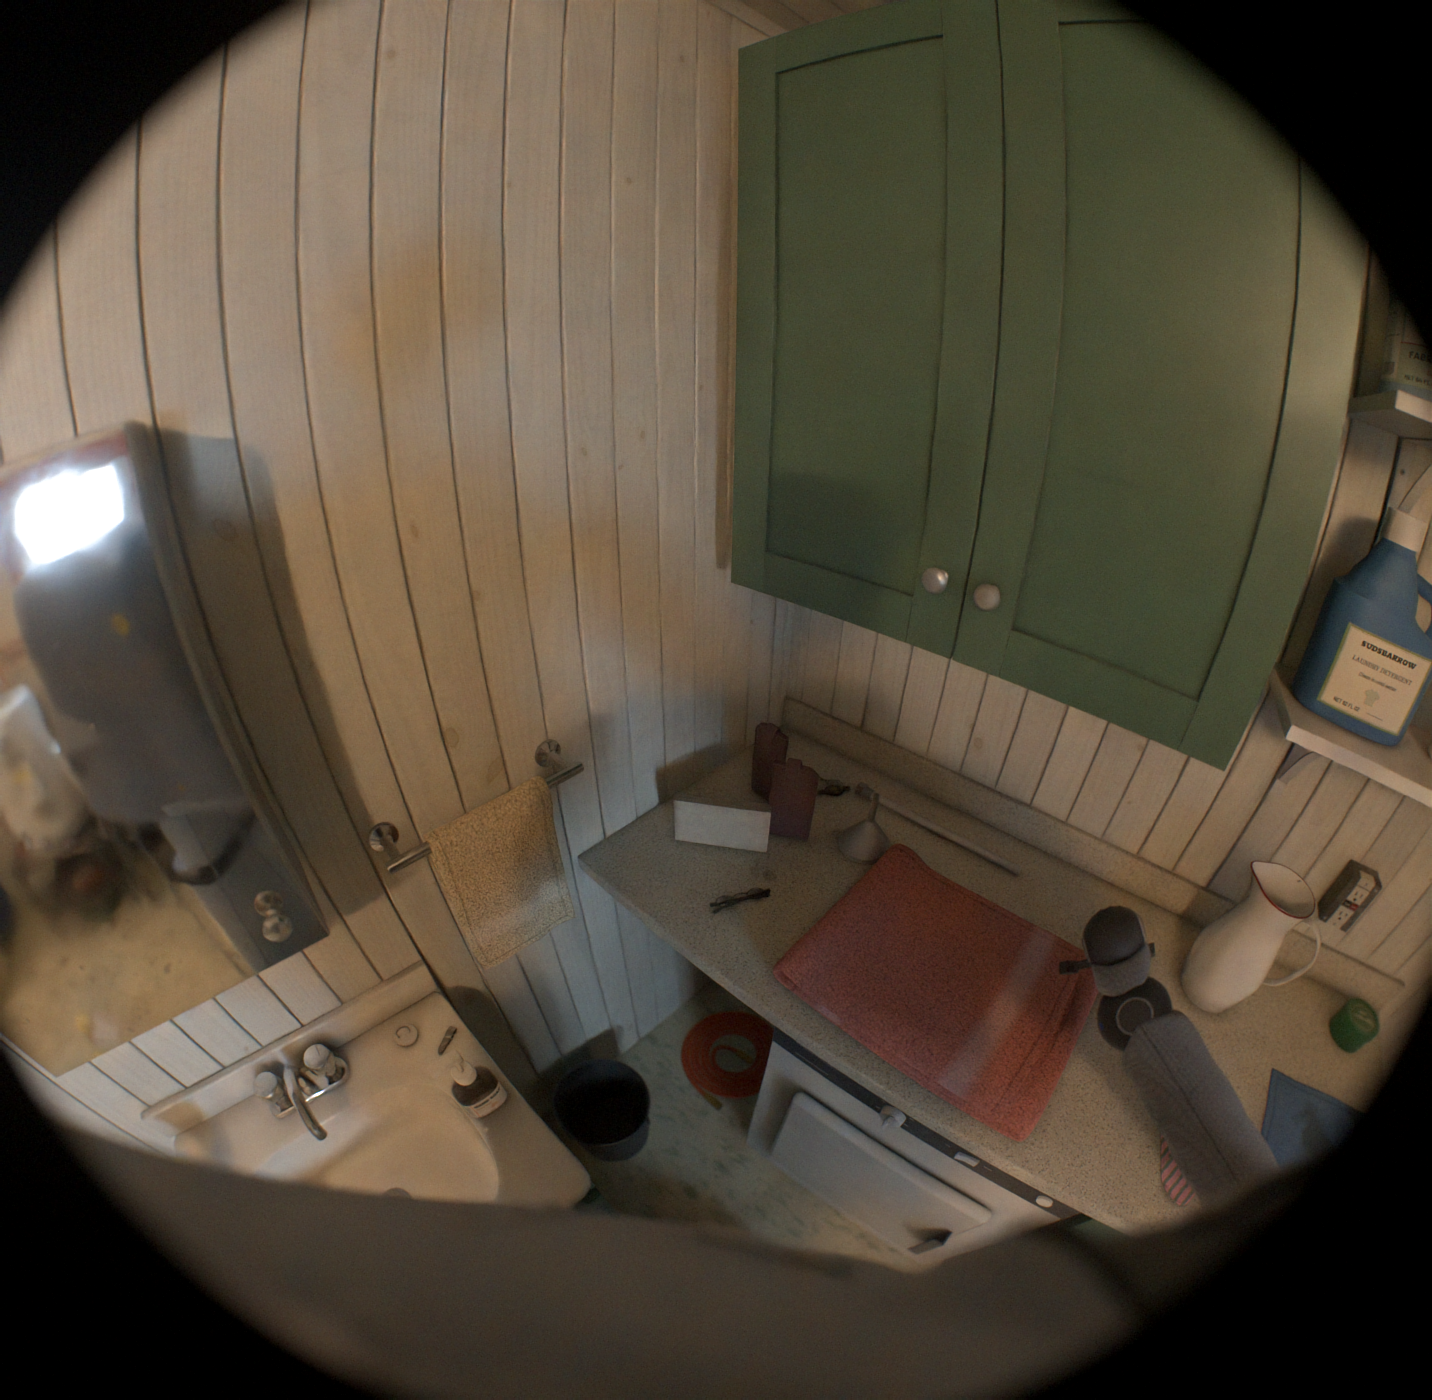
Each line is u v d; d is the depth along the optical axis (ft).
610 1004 4.376
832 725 4.292
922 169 1.622
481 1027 3.277
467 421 2.022
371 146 1.253
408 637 2.176
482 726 2.603
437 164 1.441
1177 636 1.693
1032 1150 1.706
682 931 2.933
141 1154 0.226
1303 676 1.624
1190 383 1.345
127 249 0.859
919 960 2.598
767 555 2.959
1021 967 2.481
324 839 2.127
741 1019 5.245
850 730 4.185
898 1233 2.643
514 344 2.024
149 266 0.940
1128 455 1.611
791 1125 2.945
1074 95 1.093
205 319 1.158
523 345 2.053
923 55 1.333
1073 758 3.055
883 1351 0.170
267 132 0.977
